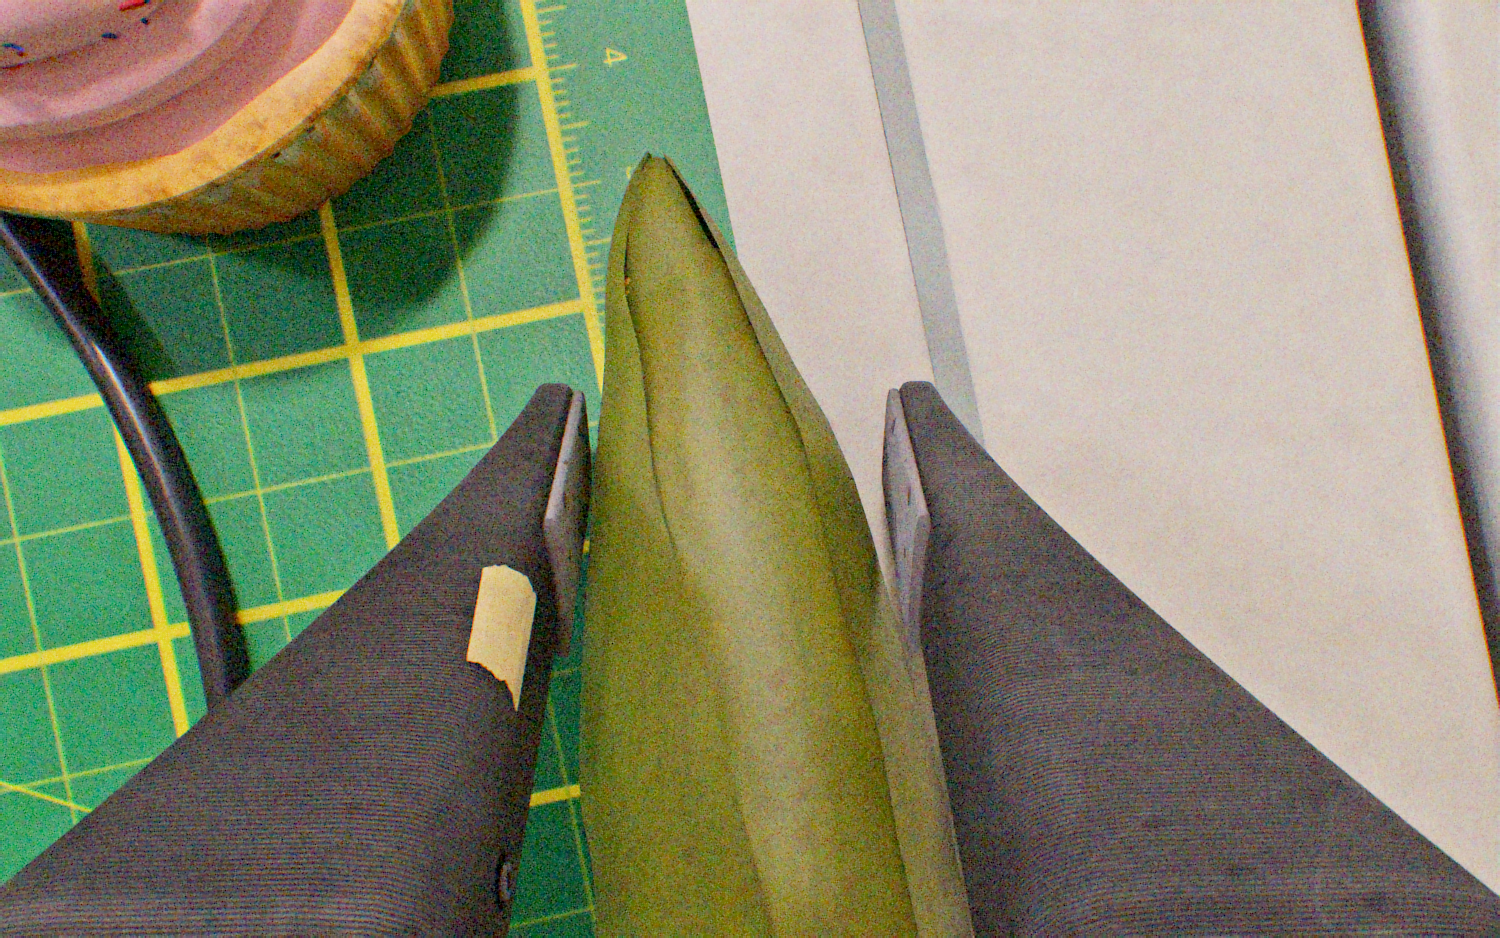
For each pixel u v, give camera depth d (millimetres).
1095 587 100
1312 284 152
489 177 143
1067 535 107
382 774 81
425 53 131
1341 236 152
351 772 81
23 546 140
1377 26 159
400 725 85
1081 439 150
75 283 137
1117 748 84
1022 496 112
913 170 149
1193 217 151
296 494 142
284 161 115
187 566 136
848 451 148
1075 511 150
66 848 76
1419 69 154
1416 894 74
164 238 141
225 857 75
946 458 117
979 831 88
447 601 97
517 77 144
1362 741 151
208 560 137
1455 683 152
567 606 115
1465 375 156
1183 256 151
